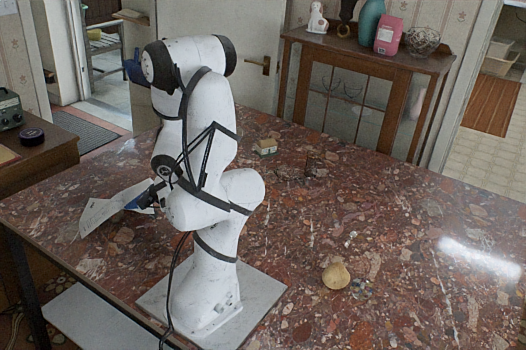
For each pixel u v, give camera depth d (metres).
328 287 1.309
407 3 2.058
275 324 1.183
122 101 4.215
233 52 0.996
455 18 1.975
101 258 1.341
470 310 1.274
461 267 1.423
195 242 1.104
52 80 3.898
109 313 1.865
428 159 2.323
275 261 1.384
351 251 1.449
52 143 1.837
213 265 1.103
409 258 1.441
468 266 1.430
